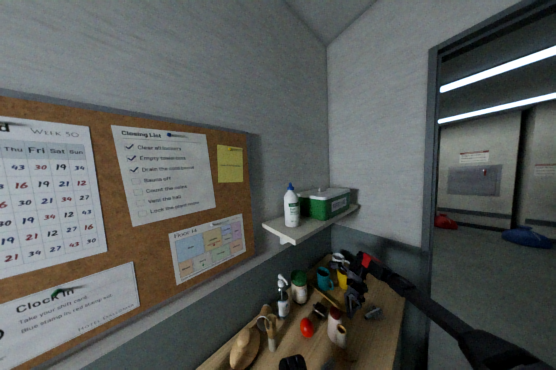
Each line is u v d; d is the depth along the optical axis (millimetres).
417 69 590
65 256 265
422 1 560
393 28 638
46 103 248
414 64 596
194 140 403
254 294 582
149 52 348
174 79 383
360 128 793
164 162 359
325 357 441
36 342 247
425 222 611
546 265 1723
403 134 647
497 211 2592
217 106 461
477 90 1604
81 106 273
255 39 551
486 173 2643
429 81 561
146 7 342
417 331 678
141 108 341
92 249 286
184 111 400
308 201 612
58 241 259
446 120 2508
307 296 640
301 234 457
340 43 836
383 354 439
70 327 271
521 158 2446
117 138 304
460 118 2596
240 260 514
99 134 288
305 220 587
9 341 231
